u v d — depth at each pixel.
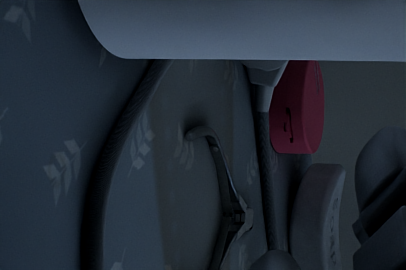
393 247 0.196
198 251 0.417
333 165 0.586
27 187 0.271
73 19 0.298
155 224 0.367
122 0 0.279
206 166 0.427
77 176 0.302
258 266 0.269
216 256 0.435
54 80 0.286
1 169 0.257
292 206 0.581
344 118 0.779
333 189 0.574
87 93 0.308
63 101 0.292
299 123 0.519
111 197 0.327
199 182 0.418
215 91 0.439
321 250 0.571
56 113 0.288
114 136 0.321
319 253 0.571
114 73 0.329
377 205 0.228
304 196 0.576
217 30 0.279
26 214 0.270
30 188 0.272
